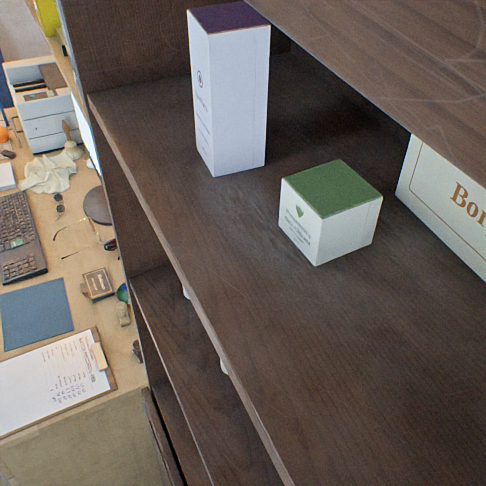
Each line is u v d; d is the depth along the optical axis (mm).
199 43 500
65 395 1360
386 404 387
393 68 98
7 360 1435
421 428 375
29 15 2792
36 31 2853
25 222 1806
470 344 426
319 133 648
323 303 454
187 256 493
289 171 591
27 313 1550
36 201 1920
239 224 526
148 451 1651
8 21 2769
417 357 416
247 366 408
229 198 556
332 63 116
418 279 475
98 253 1732
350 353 418
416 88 94
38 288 1619
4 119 2248
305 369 407
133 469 1682
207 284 468
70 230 1811
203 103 542
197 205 547
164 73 745
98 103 694
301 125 661
